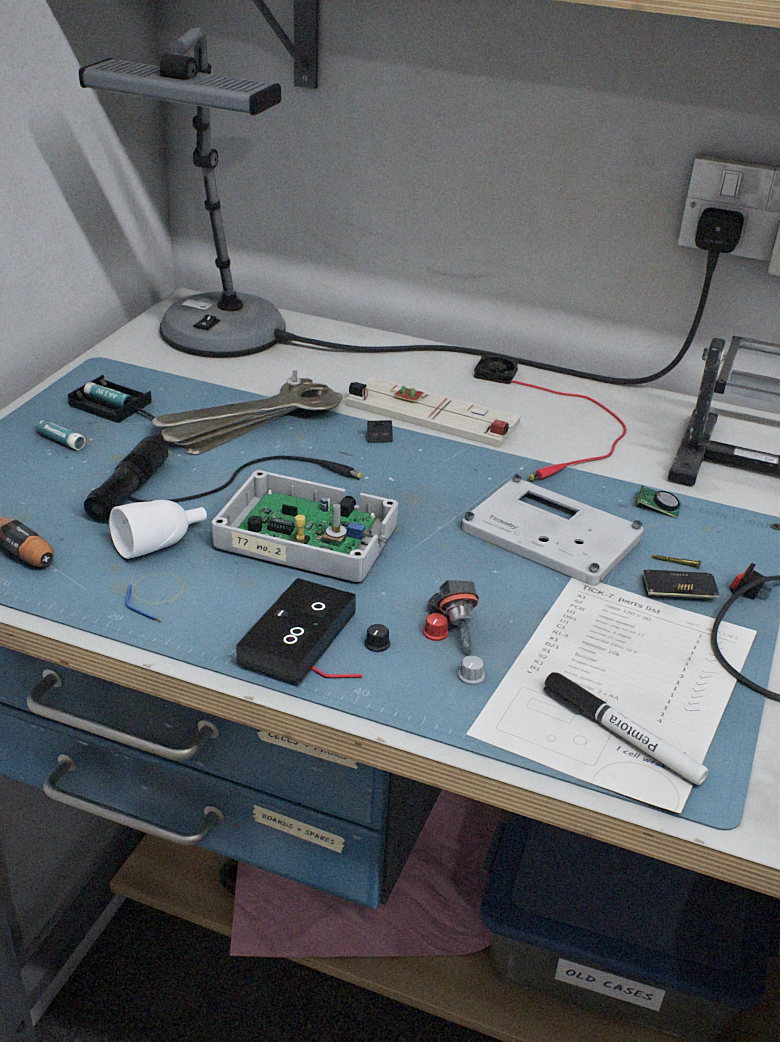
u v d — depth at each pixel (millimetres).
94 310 1251
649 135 1098
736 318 1163
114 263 1264
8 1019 1308
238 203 1303
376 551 925
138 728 908
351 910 1420
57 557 917
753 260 1126
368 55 1157
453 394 1180
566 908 1302
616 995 1307
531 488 1016
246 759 878
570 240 1183
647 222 1144
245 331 1227
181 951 1621
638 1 838
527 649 851
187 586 894
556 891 1321
